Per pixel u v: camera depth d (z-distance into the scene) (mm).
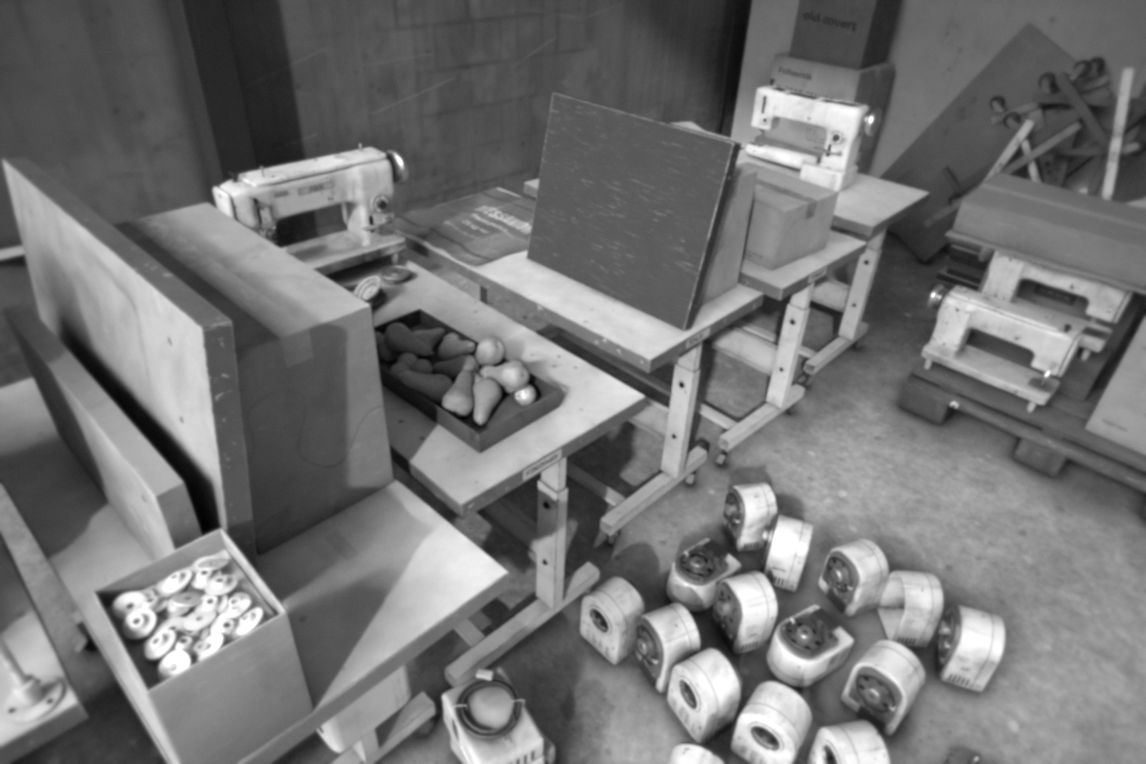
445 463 1528
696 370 2274
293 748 1783
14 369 2776
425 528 1375
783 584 2276
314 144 3249
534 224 2288
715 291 2172
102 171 2710
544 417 1673
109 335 1238
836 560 2184
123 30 2576
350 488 1392
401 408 1677
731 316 2136
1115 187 3843
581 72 4209
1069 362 2718
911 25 4220
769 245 2338
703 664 1824
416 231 2488
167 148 2834
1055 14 3739
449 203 2718
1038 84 3800
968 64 4094
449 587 1264
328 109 3228
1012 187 3026
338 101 3245
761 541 2396
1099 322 3038
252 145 2911
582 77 4230
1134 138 3715
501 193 2827
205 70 2678
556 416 1678
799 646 1957
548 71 4031
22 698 1036
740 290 2243
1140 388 2554
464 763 1781
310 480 1313
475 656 1898
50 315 1497
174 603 959
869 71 4120
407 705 1778
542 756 1658
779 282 2301
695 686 1795
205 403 1004
